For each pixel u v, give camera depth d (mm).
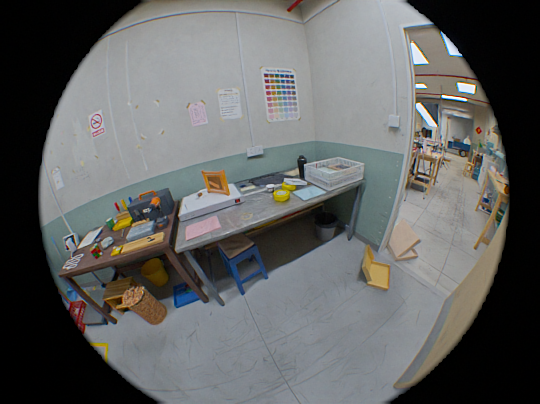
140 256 738
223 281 1325
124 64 653
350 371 527
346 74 1084
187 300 1116
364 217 1466
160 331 805
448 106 3713
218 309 1057
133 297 758
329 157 1699
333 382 489
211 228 860
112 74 631
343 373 528
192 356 674
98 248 623
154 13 524
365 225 1476
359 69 952
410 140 848
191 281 963
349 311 923
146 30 592
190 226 902
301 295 1131
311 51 1280
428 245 1241
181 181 1305
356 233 1623
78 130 628
